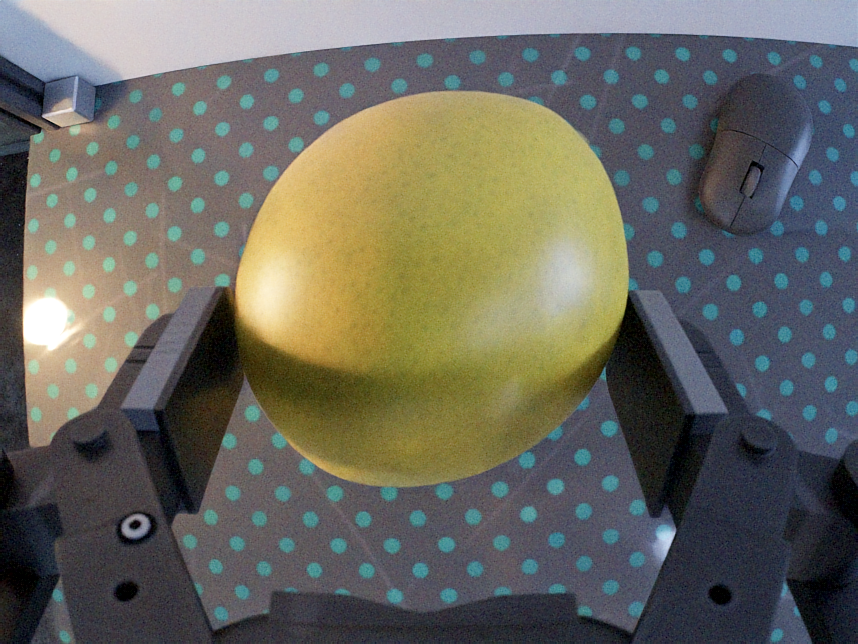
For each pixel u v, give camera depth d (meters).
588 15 0.369
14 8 0.294
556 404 0.100
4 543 0.074
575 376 0.098
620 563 0.384
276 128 0.407
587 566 0.385
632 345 0.109
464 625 0.059
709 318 0.384
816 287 0.379
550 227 0.089
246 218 0.407
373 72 0.404
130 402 0.085
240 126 0.409
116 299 0.412
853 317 0.377
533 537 0.388
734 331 0.383
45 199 0.419
